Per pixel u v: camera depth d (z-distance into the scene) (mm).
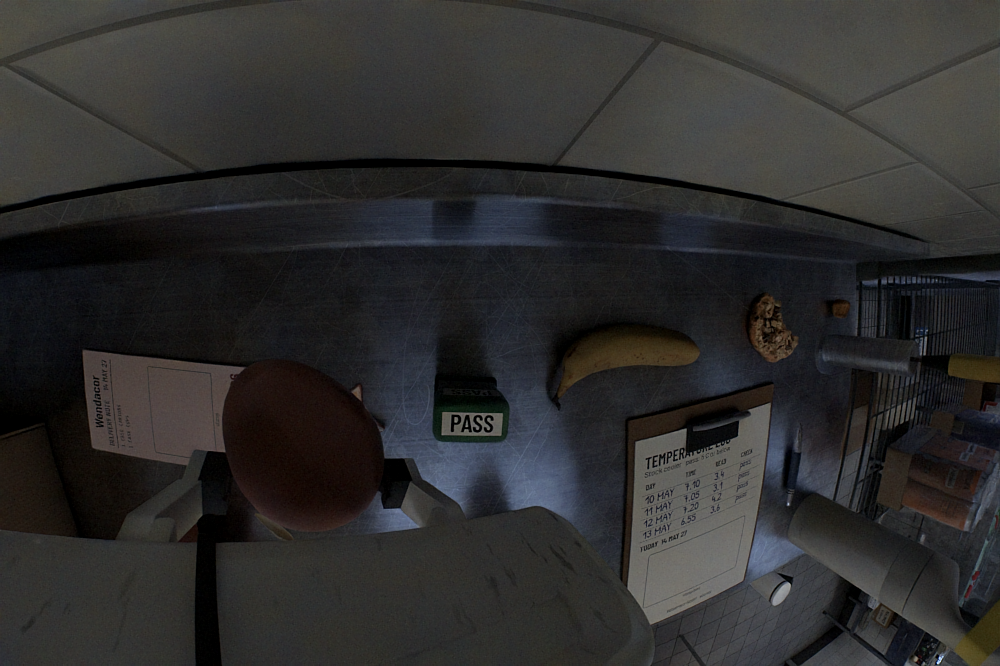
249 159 129
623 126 123
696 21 64
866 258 310
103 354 193
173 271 208
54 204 108
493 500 271
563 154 152
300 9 58
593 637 75
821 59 67
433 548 90
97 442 194
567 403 278
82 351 192
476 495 267
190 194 127
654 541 303
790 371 335
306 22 63
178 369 209
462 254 253
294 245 225
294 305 231
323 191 140
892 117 82
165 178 129
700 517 314
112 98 67
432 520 113
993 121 62
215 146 112
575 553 107
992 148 77
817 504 345
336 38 70
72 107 63
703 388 307
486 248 256
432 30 72
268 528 230
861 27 51
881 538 252
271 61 73
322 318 235
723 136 123
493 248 257
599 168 169
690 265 294
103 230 126
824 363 345
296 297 231
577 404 279
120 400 198
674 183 186
